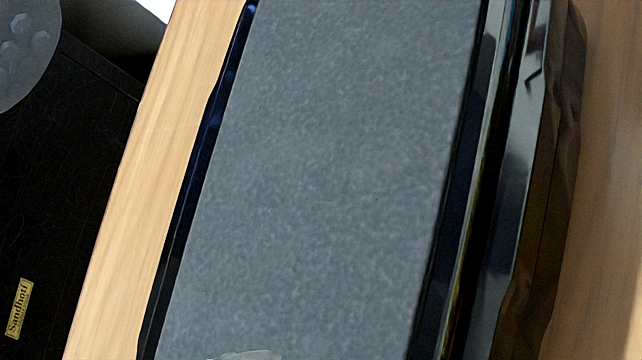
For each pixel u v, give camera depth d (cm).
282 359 7.5
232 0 18.8
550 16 11.5
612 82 12.4
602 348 11.0
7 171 99.6
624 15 12.7
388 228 11.2
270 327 11.8
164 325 13.1
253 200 12.9
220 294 12.6
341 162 12.1
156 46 130.3
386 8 12.7
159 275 14.2
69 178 107.6
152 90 19.4
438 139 11.3
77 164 108.6
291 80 13.4
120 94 114.1
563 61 12.0
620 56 12.5
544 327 11.6
